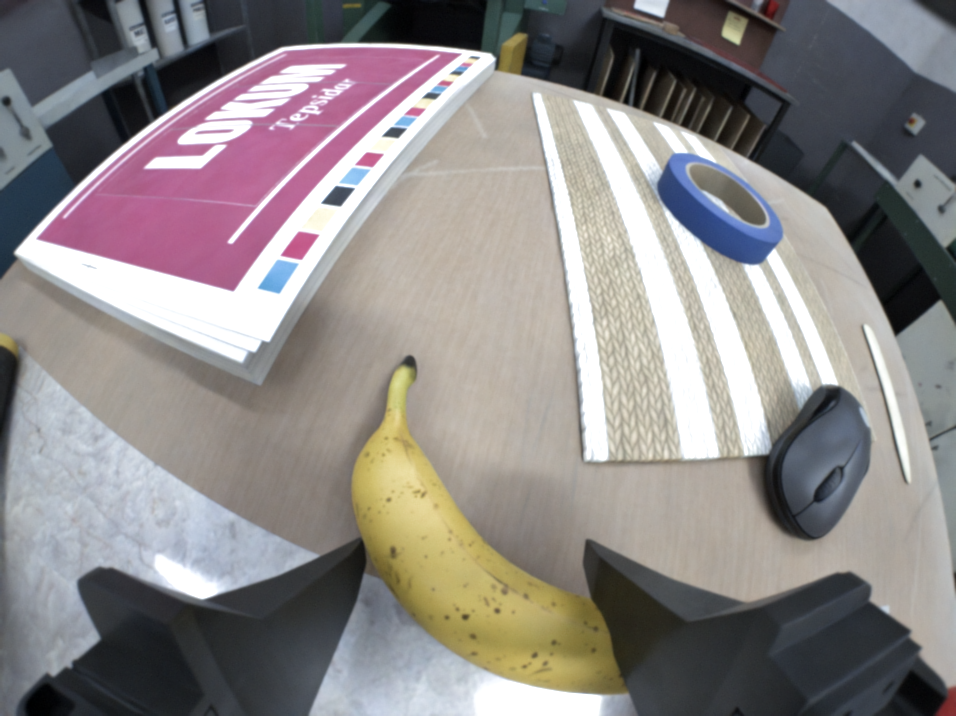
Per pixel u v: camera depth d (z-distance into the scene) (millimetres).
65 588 72
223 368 141
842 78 1320
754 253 214
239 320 132
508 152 262
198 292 137
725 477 142
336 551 93
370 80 283
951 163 844
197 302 135
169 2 996
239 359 125
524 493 133
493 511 128
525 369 162
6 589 57
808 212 330
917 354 786
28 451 96
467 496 131
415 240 197
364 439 137
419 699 87
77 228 155
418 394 150
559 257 202
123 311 131
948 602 88
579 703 89
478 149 259
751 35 1433
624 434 146
